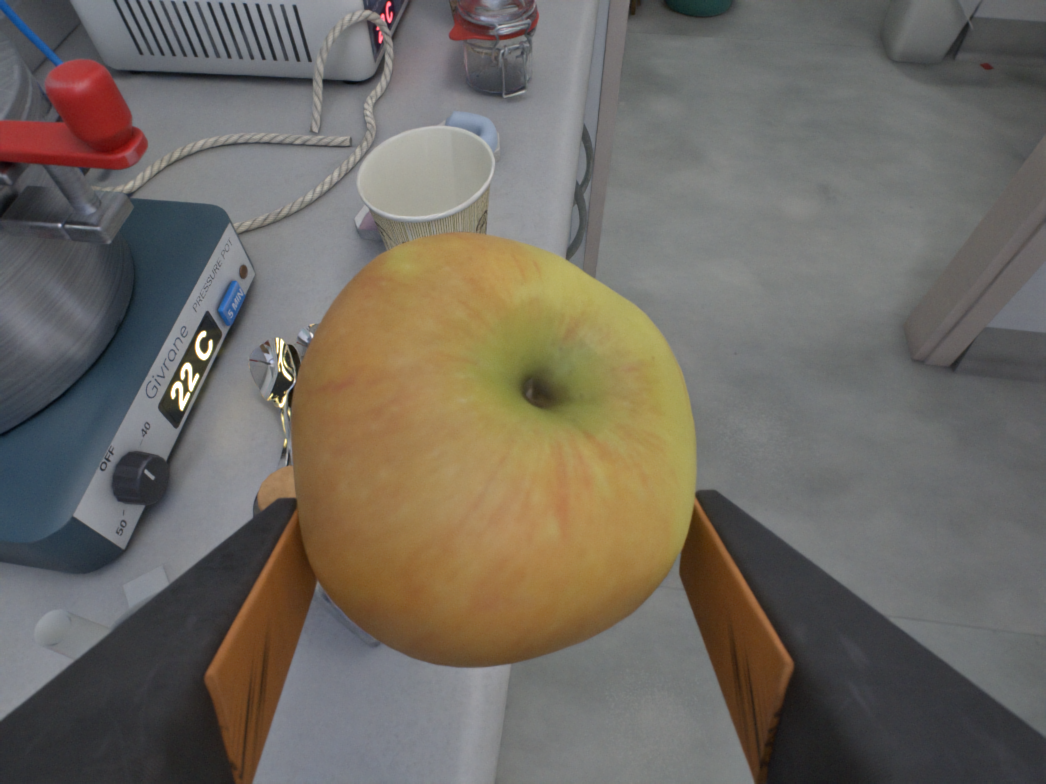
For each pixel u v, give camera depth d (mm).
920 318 1498
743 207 1821
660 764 1086
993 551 1266
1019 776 57
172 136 622
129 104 655
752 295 1644
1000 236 1229
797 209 1811
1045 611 1200
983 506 1318
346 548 82
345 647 360
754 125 2024
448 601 78
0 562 392
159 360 392
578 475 82
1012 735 61
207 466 425
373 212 408
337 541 83
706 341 1568
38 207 299
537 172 576
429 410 81
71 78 234
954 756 59
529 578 78
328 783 324
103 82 239
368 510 79
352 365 85
